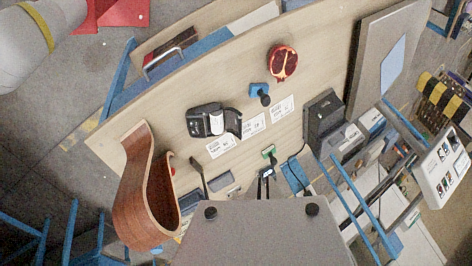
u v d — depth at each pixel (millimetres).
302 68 568
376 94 699
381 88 682
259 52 480
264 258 53
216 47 442
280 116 658
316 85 639
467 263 4029
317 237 57
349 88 697
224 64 464
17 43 155
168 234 349
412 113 4074
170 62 511
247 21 867
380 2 513
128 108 425
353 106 673
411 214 1454
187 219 710
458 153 456
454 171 441
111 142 456
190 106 498
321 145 654
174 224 417
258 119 624
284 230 63
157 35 803
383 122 2068
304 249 54
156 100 446
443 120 3270
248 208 77
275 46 448
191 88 468
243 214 74
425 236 2826
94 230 1565
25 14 173
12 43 147
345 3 474
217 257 56
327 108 633
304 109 686
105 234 1672
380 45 519
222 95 517
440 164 463
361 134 2103
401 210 3366
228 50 445
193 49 510
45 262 1586
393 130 1973
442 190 428
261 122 638
